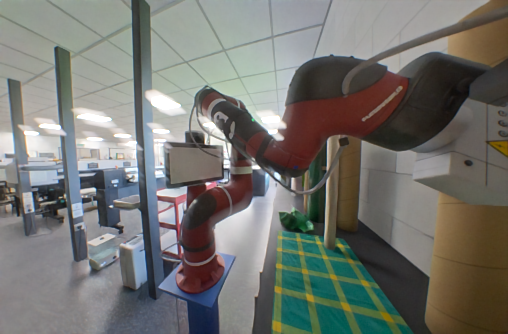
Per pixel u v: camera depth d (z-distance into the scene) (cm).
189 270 48.2
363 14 64.5
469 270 19.8
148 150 107.2
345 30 83.5
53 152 661.0
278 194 123.8
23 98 251.4
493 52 17.5
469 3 27.3
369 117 14.7
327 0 102.9
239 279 133.3
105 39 132.8
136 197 122.1
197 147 49.5
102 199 210.0
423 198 37.6
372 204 60.2
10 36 123.7
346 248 48.4
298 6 107.7
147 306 107.1
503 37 16.9
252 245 187.3
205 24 122.4
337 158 19.6
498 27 17.1
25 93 233.0
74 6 102.0
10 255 161.1
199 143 50.2
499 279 17.9
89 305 106.5
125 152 1010.1
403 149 15.6
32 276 132.1
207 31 129.7
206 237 47.6
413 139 14.1
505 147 12.3
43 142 637.2
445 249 22.3
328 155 47.7
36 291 116.7
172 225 139.9
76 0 98.1
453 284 21.2
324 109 16.1
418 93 12.7
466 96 11.7
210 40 140.4
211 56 164.1
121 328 91.9
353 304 29.5
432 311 23.9
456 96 11.7
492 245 18.2
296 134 19.2
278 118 447.4
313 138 18.6
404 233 43.5
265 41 142.9
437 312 23.1
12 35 122.9
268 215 285.1
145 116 104.2
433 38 8.8
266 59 171.1
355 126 16.1
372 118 14.6
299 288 34.0
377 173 57.2
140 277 123.1
